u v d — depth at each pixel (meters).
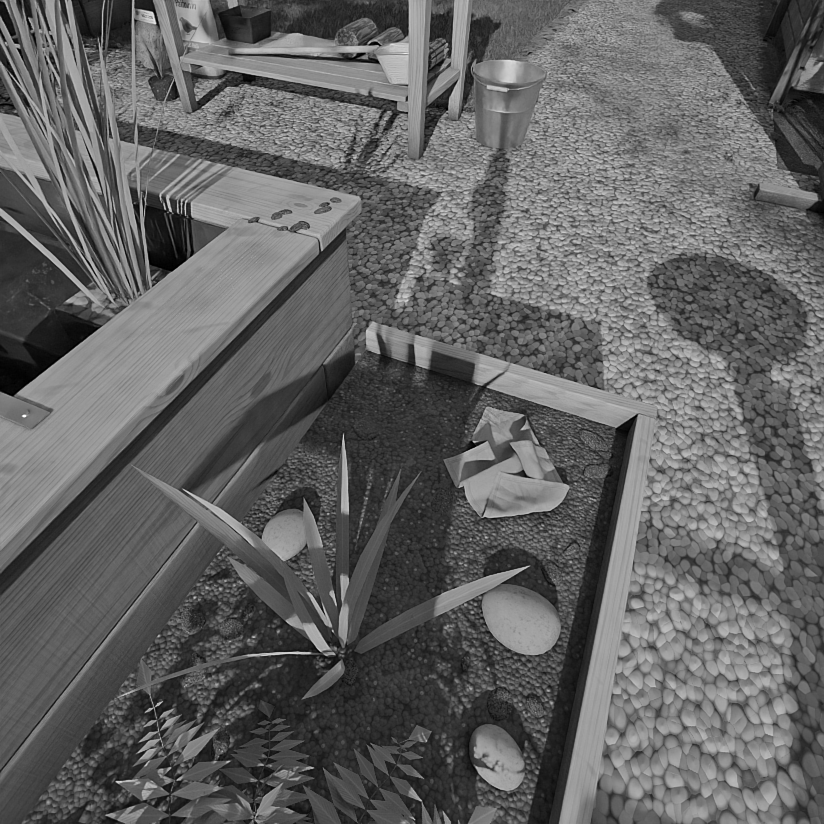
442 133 2.318
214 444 0.748
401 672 0.670
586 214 1.878
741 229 1.838
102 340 0.636
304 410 0.984
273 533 0.755
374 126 2.350
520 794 0.589
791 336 1.460
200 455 0.725
